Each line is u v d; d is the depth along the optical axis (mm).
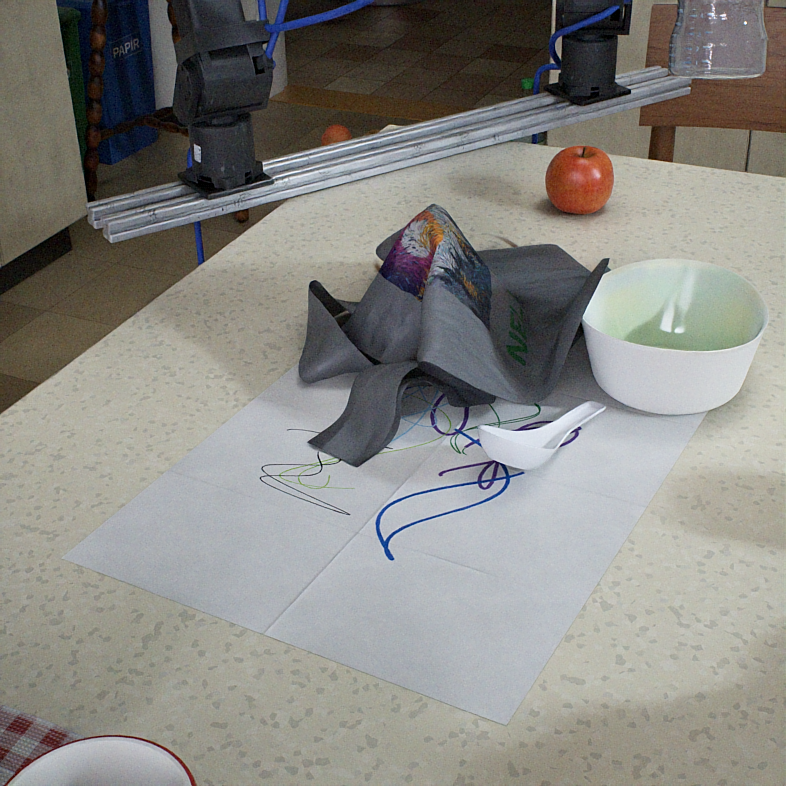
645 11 2684
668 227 1178
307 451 876
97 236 3056
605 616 725
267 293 1083
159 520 813
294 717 665
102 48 2974
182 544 791
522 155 1342
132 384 959
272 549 785
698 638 708
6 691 686
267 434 895
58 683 691
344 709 669
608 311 956
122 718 667
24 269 2855
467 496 827
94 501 833
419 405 923
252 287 1093
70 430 907
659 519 801
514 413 911
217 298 1077
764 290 1065
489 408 917
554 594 742
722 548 775
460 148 1347
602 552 774
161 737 655
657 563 764
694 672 686
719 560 765
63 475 859
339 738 652
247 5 3734
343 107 3798
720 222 1184
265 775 632
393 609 735
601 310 949
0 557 785
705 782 621
